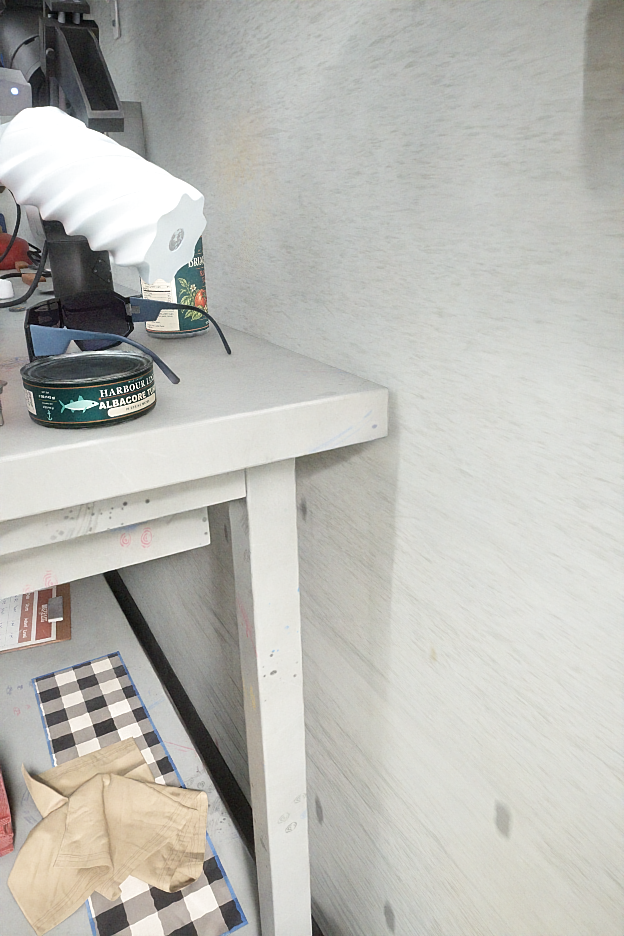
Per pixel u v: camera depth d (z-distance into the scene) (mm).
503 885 524
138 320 657
